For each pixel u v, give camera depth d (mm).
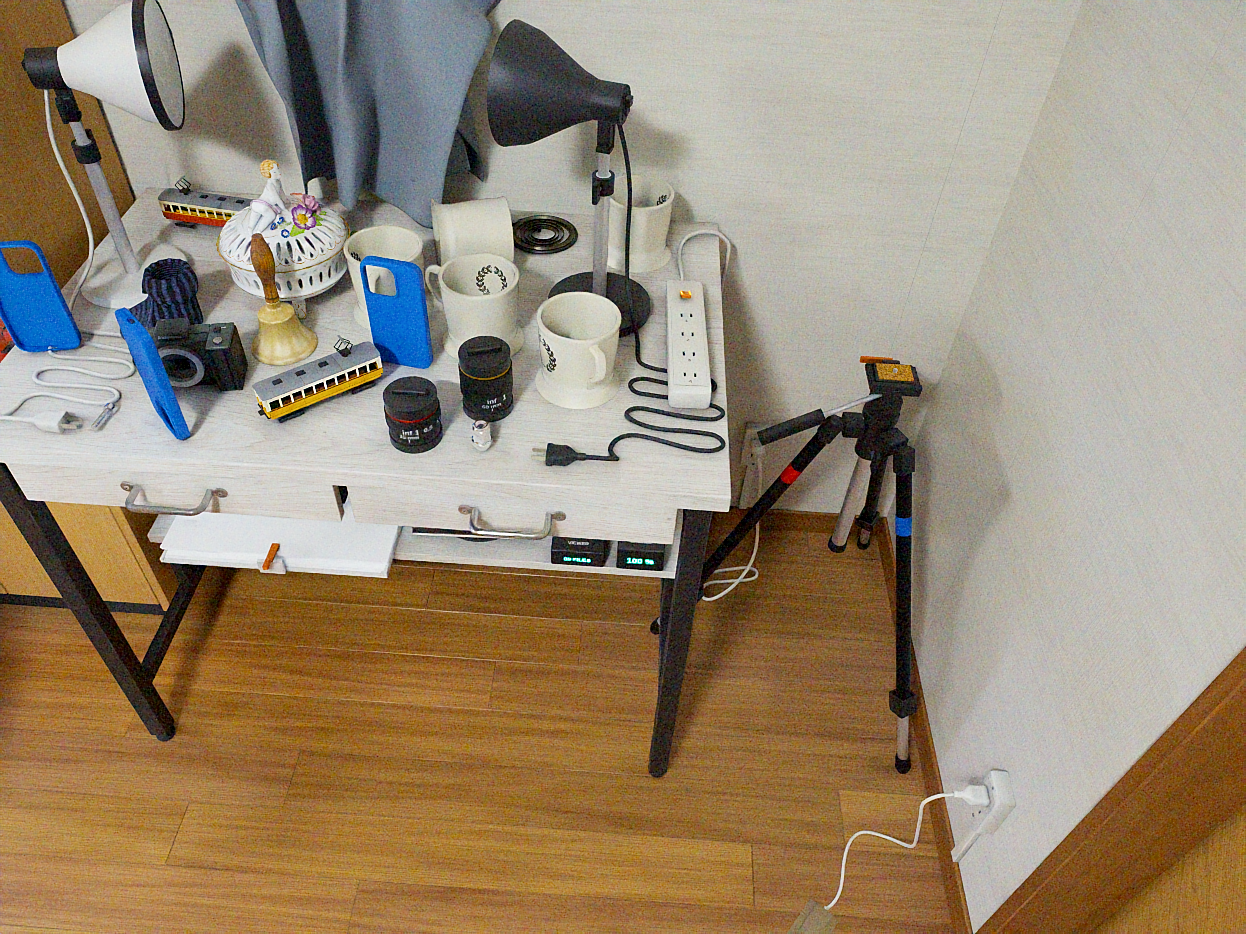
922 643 1627
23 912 1356
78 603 1275
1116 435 1032
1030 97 1275
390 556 1450
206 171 1432
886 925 1387
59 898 1372
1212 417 865
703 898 1405
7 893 1374
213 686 1631
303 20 1197
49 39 1231
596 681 1665
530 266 1323
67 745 1543
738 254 1480
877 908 1404
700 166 1377
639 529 1087
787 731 1609
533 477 1026
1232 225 855
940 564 1564
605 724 1606
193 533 1460
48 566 1217
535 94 1019
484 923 1368
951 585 1506
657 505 1031
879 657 1723
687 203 1421
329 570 1442
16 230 1191
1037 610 1195
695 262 1345
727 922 1382
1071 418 1139
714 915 1388
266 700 1615
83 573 1263
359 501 1081
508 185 1418
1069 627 1109
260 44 1227
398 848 1442
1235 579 818
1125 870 1069
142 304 1159
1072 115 1191
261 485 1071
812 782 1544
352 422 1079
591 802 1505
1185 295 921
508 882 1411
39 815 1458
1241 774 896
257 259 1072
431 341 1192
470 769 1538
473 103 1329
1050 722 1140
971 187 1375
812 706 1645
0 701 1595
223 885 1393
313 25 1198
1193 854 1042
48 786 1492
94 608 1296
